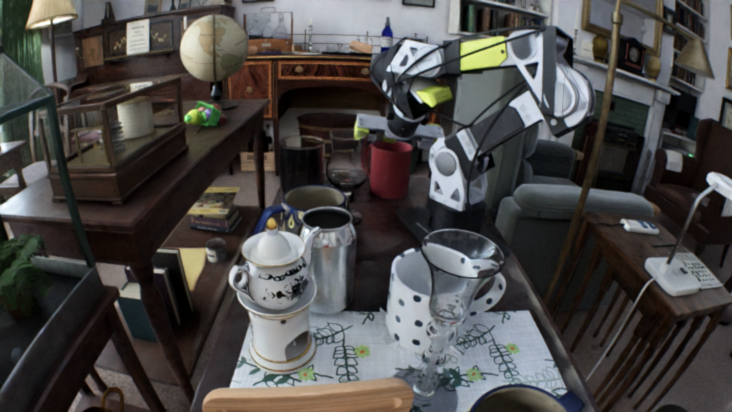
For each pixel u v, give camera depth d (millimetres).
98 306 545
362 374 342
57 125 428
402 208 679
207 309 1192
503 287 390
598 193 1125
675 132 2537
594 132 2493
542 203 1072
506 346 372
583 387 309
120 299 949
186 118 1139
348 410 269
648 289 704
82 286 513
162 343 794
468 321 412
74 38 2519
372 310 431
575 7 2164
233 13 2594
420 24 2659
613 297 1194
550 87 365
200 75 1351
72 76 2633
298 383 329
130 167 666
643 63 2146
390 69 539
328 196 527
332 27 2699
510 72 1032
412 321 351
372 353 367
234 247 1549
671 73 2177
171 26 2353
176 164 857
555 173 1732
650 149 2583
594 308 1039
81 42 2353
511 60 401
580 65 2263
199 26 1240
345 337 388
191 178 917
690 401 853
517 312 423
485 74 1212
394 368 350
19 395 318
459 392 320
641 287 756
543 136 2712
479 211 542
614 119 2551
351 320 413
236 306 425
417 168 3034
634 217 1014
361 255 536
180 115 901
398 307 359
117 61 2468
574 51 2239
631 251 814
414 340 360
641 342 729
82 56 2415
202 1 2463
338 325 405
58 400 410
